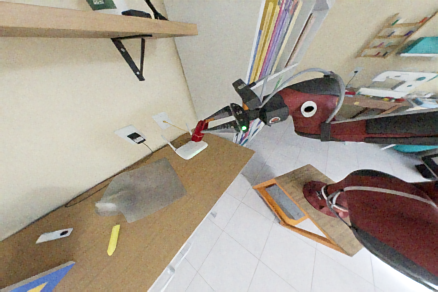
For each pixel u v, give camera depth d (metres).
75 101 0.294
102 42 0.272
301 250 0.753
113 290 0.265
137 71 0.355
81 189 0.440
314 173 0.641
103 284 0.272
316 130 0.258
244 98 0.198
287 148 1.483
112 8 0.209
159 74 0.413
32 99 0.244
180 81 0.497
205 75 0.425
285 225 0.770
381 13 0.949
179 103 0.565
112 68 0.311
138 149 0.537
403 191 0.248
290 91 0.230
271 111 0.229
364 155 1.361
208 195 0.427
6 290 0.207
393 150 1.411
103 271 0.288
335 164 1.272
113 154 0.456
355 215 0.268
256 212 0.929
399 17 0.907
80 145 0.356
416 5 0.856
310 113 0.235
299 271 0.684
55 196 0.385
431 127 0.156
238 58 0.315
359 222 0.254
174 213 0.383
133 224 0.362
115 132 0.408
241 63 0.322
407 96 1.105
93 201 0.420
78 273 0.286
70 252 0.316
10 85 0.218
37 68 0.228
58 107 0.278
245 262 0.718
